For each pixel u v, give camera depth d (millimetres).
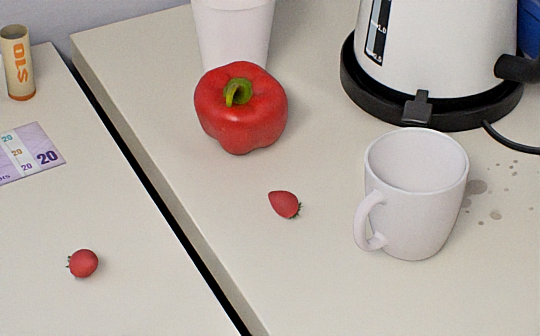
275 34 1336
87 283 1056
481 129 1215
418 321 1024
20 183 1152
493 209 1128
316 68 1289
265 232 1104
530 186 1152
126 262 1075
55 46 1343
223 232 1104
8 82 1235
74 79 1275
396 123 1213
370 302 1041
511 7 1184
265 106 1140
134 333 1014
